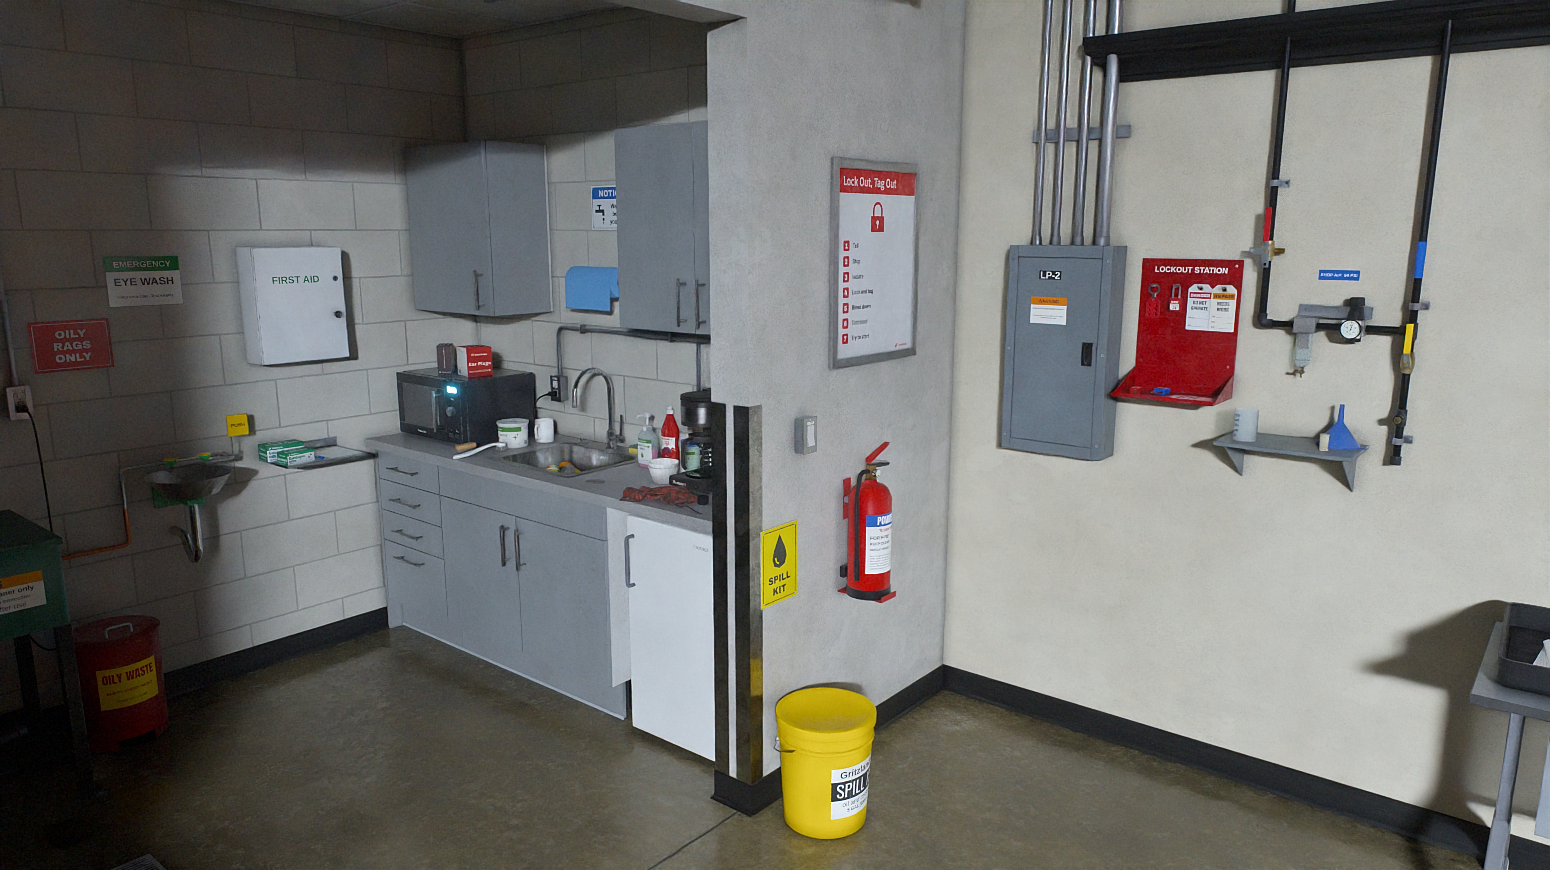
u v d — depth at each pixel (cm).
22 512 364.3
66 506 374.6
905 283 358.8
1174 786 345.1
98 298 374.2
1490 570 293.7
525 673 428.3
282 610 442.4
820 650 347.6
